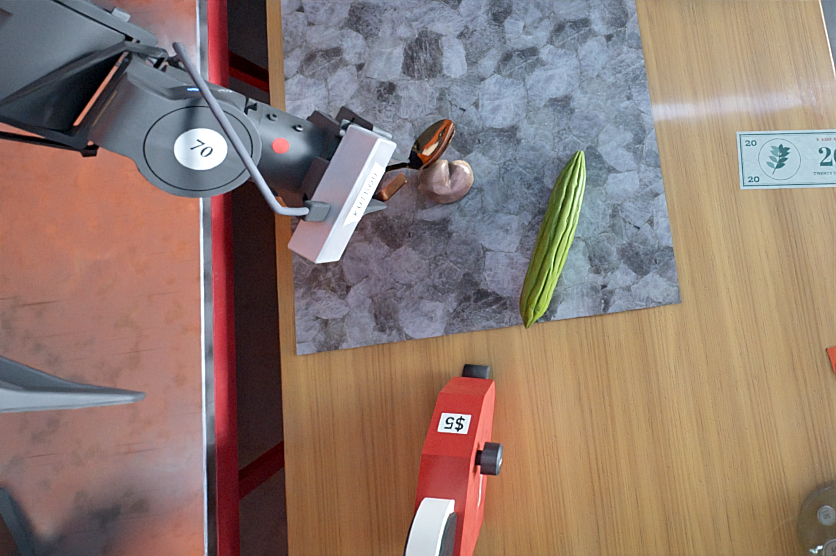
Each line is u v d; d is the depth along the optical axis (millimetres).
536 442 527
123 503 494
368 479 522
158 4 569
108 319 520
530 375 536
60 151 545
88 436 503
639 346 541
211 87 340
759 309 546
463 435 438
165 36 564
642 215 558
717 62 586
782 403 532
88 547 489
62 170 542
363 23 591
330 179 329
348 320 542
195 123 273
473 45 586
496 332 543
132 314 520
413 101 577
